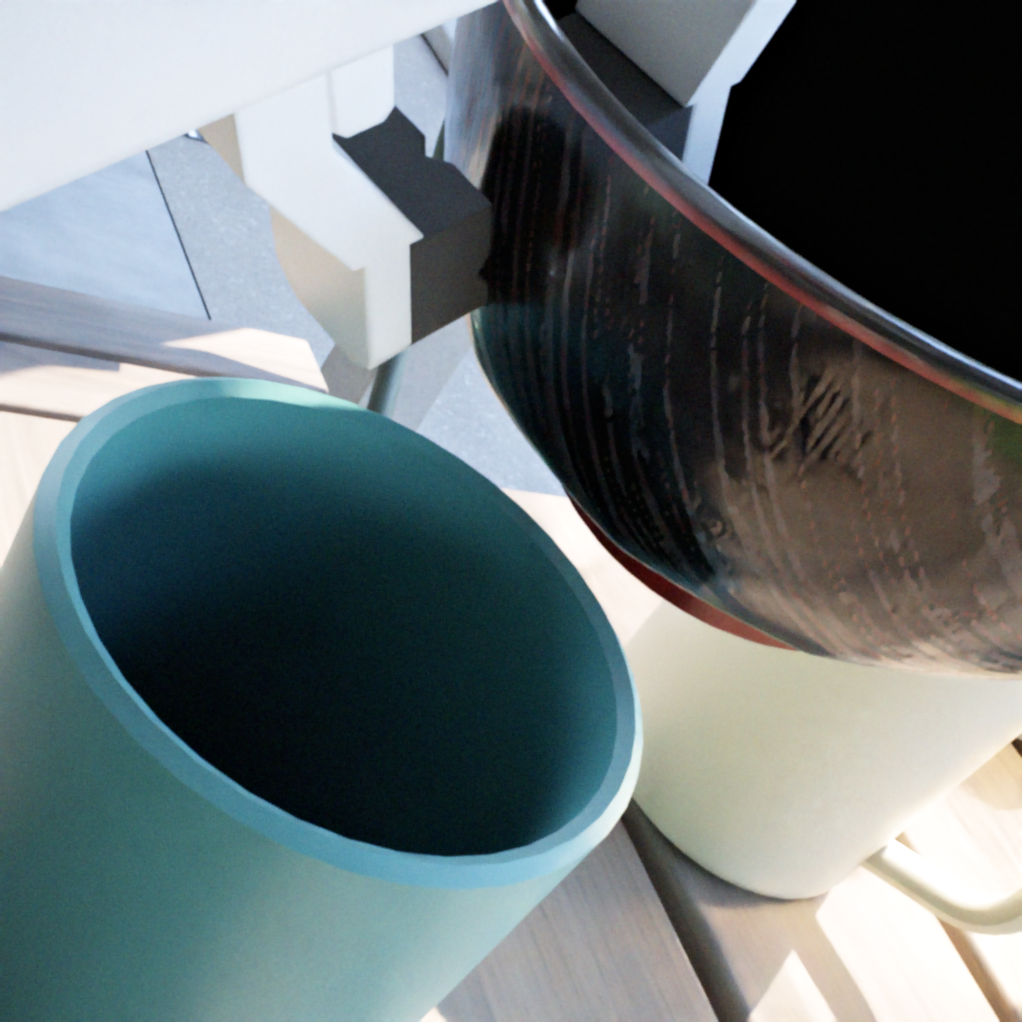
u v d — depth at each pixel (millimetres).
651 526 140
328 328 142
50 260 1630
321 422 199
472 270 137
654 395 126
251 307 1794
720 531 134
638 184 117
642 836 326
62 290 804
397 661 221
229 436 194
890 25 206
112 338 797
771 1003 304
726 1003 301
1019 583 126
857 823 307
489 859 152
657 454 130
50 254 1638
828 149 213
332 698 229
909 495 120
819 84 210
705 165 150
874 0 204
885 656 143
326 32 90
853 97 211
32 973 160
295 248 138
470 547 209
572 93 120
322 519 211
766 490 127
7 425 303
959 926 315
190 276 1767
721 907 317
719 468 127
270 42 88
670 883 317
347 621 221
